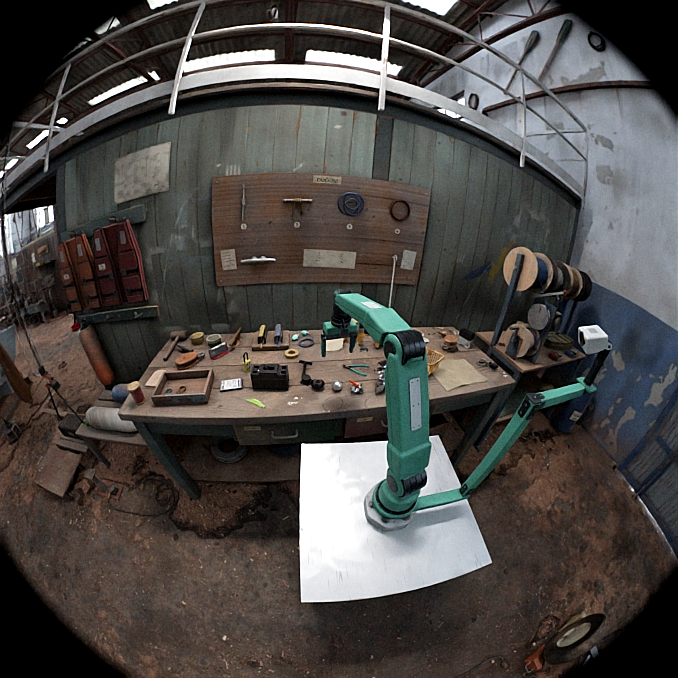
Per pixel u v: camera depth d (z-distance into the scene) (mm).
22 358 1605
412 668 344
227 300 1290
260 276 1250
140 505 944
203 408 809
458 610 622
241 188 984
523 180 1215
